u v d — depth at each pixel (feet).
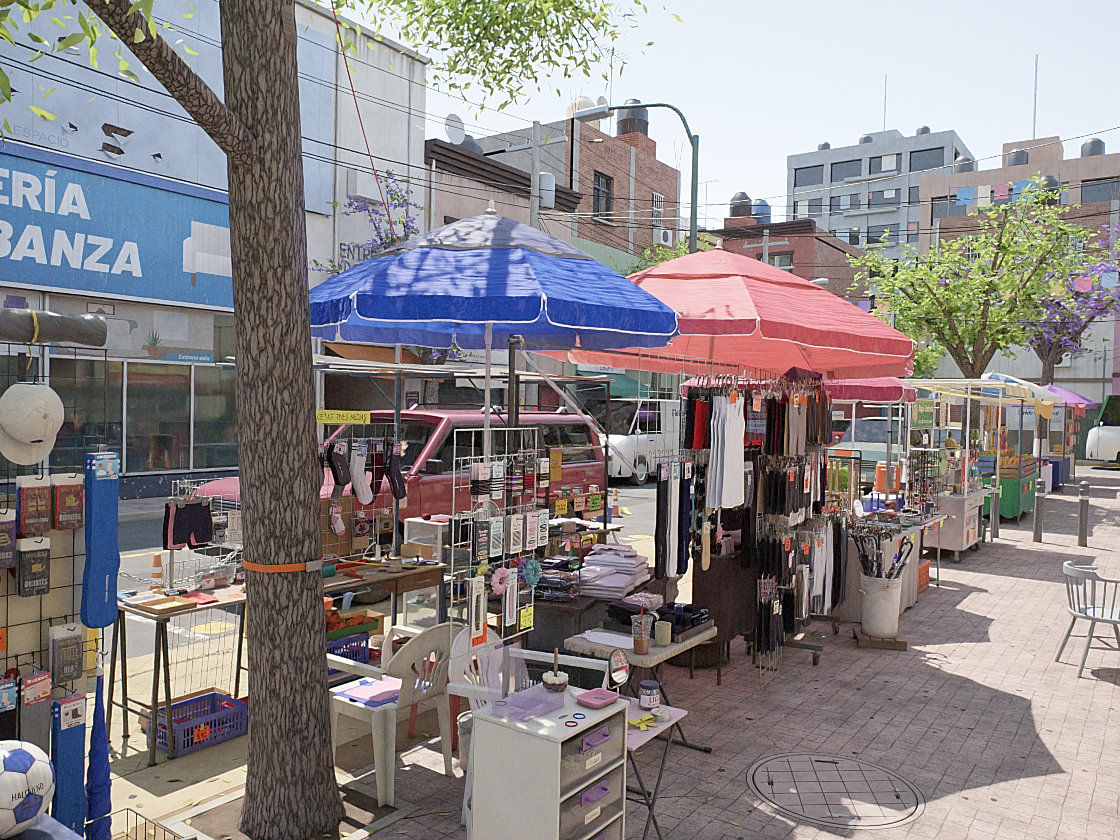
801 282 18.446
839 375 22.794
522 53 19.668
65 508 9.011
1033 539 40.262
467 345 17.051
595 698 9.877
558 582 15.629
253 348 10.977
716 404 14.529
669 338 13.617
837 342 16.530
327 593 16.546
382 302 11.063
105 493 9.251
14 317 8.751
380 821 12.139
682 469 14.136
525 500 30.669
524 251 12.023
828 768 14.304
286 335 11.052
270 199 10.762
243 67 10.524
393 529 19.631
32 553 8.761
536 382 25.688
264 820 11.627
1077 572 19.792
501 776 9.180
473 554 9.602
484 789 9.323
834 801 13.103
